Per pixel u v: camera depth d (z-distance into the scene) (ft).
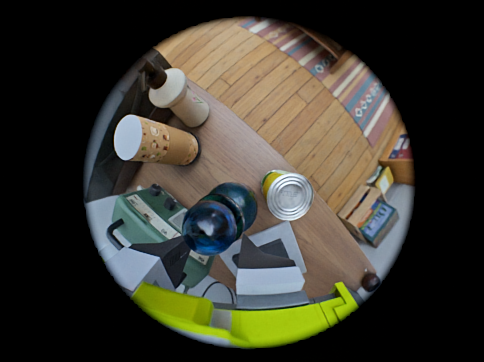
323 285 1.101
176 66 2.271
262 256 0.251
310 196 0.582
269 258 0.241
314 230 0.968
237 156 0.874
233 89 2.421
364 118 2.442
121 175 0.696
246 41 2.163
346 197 2.813
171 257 0.242
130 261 0.169
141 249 0.219
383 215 1.998
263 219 0.949
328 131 2.553
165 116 0.732
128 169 0.735
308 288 1.101
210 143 0.859
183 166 0.886
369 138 2.529
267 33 2.089
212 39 2.137
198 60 2.260
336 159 2.658
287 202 0.590
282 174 0.587
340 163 2.673
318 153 2.643
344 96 2.367
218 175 0.896
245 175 0.896
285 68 2.306
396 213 1.831
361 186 2.672
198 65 2.289
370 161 2.646
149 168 0.889
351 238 0.991
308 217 0.947
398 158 1.989
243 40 2.157
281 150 2.645
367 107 2.381
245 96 2.451
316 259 1.024
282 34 2.084
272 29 2.055
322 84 2.351
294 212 0.597
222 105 0.813
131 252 0.193
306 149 2.633
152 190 0.707
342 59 1.695
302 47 2.152
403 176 2.030
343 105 2.412
